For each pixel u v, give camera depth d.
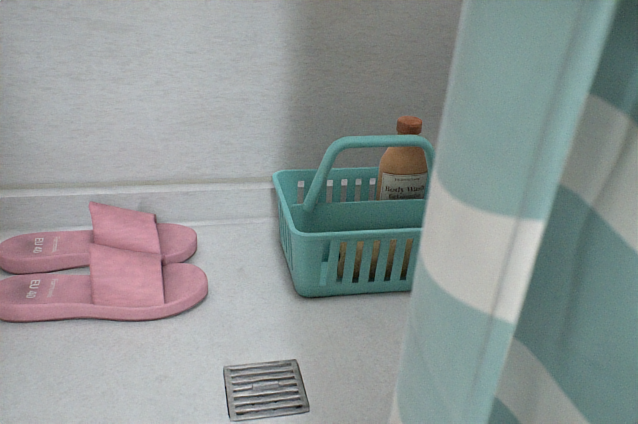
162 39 1.042
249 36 1.066
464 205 0.306
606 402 0.338
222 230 1.160
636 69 0.291
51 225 1.121
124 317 0.931
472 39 0.294
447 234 0.323
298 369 0.875
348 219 1.059
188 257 1.064
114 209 1.042
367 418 0.810
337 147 0.987
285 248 1.078
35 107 1.052
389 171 1.068
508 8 0.267
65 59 1.028
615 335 0.324
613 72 0.304
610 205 0.312
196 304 0.978
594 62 0.228
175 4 1.022
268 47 1.080
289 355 0.897
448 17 1.120
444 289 0.329
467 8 0.303
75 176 1.116
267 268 1.069
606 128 0.310
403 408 0.388
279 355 0.896
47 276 0.967
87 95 1.059
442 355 0.336
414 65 1.146
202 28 1.046
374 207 1.059
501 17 0.271
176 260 1.049
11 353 0.871
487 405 0.300
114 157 1.114
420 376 0.362
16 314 0.914
